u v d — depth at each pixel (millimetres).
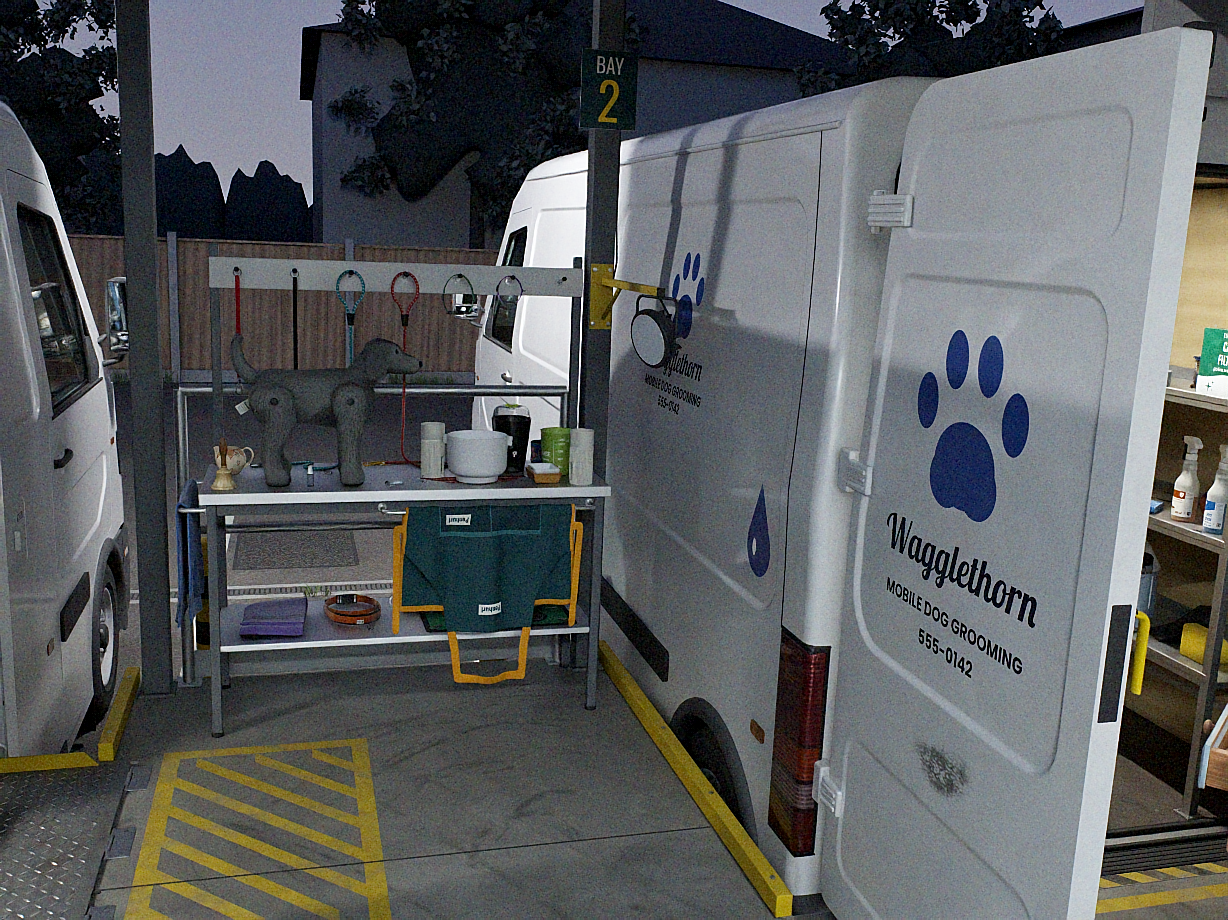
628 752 3667
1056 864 1950
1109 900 2939
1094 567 1847
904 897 2468
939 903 2329
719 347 3526
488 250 16026
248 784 3356
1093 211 1850
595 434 4171
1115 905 2918
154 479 3798
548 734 3774
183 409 3870
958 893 2259
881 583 2572
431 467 3819
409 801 3297
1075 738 1898
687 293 3861
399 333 15968
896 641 2507
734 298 3451
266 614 3829
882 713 2549
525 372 6268
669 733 3678
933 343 2345
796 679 2874
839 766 2763
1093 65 1839
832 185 2873
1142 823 3346
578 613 4064
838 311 2780
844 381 2768
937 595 2339
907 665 2461
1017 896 2065
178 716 3793
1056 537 1960
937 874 2335
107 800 3217
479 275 3974
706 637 3529
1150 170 1715
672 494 3871
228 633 3727
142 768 3418
